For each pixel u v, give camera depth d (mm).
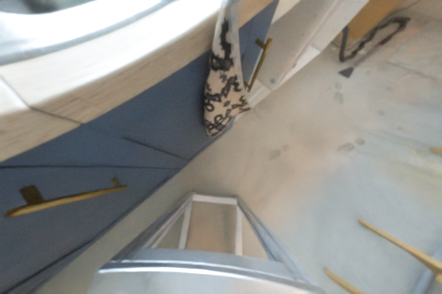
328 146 1054
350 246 875
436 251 878
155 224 366
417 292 824
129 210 702
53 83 126
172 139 397
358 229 901
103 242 857
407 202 956
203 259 248
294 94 1193
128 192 500
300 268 261
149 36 147
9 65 130
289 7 333
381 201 952
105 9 150
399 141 1073
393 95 1186
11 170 172
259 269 242
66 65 132
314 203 932
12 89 126
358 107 1156
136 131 257
